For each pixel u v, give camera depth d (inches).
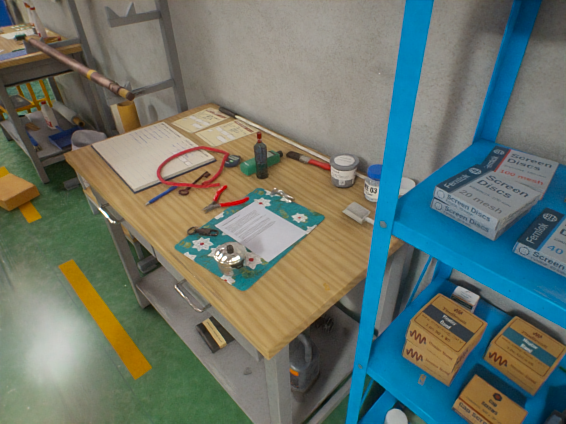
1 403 62.53
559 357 36.16
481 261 24.02
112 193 47.78
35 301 79.04
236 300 34.06
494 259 24.12
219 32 60.58
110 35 91.65
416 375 38.03
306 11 46.42
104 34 93.99
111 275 84.20
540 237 24.23
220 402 61.69
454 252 24.77
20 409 61.68
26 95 171.98
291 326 31.78
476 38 34.13
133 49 85.88
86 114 137.39
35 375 66.21
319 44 47.19
